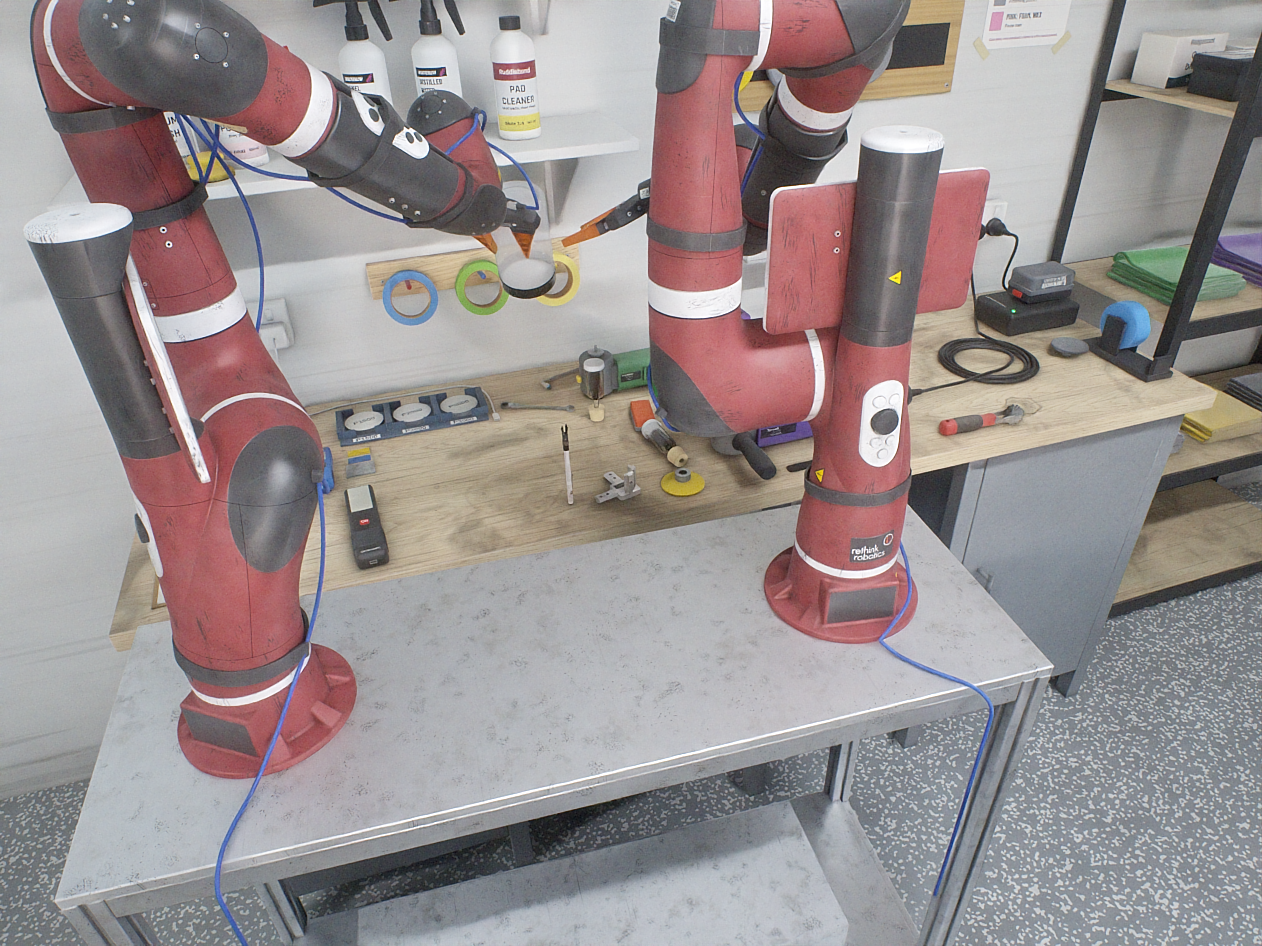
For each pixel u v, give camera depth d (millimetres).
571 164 1493
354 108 837
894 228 872
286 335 1614
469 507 1434
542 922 1506
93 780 973
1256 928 1696
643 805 1982
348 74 1339
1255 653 2305
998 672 1067
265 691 958
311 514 906
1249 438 2240
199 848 898
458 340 1789
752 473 1491
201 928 1767
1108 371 1762
